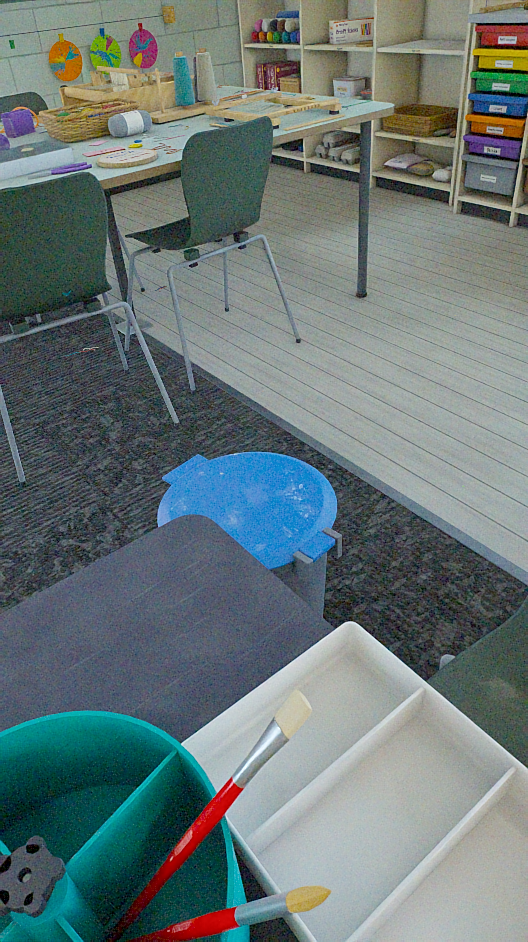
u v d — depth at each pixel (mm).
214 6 3970
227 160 1775
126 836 345
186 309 2618
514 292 2509
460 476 1660
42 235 1459
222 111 2137
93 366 2290
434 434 1813
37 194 1388
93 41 3588
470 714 739
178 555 616
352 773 435
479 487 1621
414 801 418
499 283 2586
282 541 983
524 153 2882
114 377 2214
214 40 4067
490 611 1317
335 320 2434
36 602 582
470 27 2918
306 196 3755
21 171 1750
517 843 394
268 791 430
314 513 1028
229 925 272
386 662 480
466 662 786
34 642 547
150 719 482
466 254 2857
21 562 1533
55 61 3518
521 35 2682
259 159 1856
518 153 2918
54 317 2655
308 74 3848
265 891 380
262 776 438
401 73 3537
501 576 1387
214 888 374
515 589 1356
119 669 519
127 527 1603
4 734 367
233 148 1763
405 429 1842
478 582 1379
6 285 1498
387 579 1405
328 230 3252
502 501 1574
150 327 2509
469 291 2548
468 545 1463
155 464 1801
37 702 501
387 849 397
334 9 3757
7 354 2417
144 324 2524
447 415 1882
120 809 333
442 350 2189
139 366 2263
